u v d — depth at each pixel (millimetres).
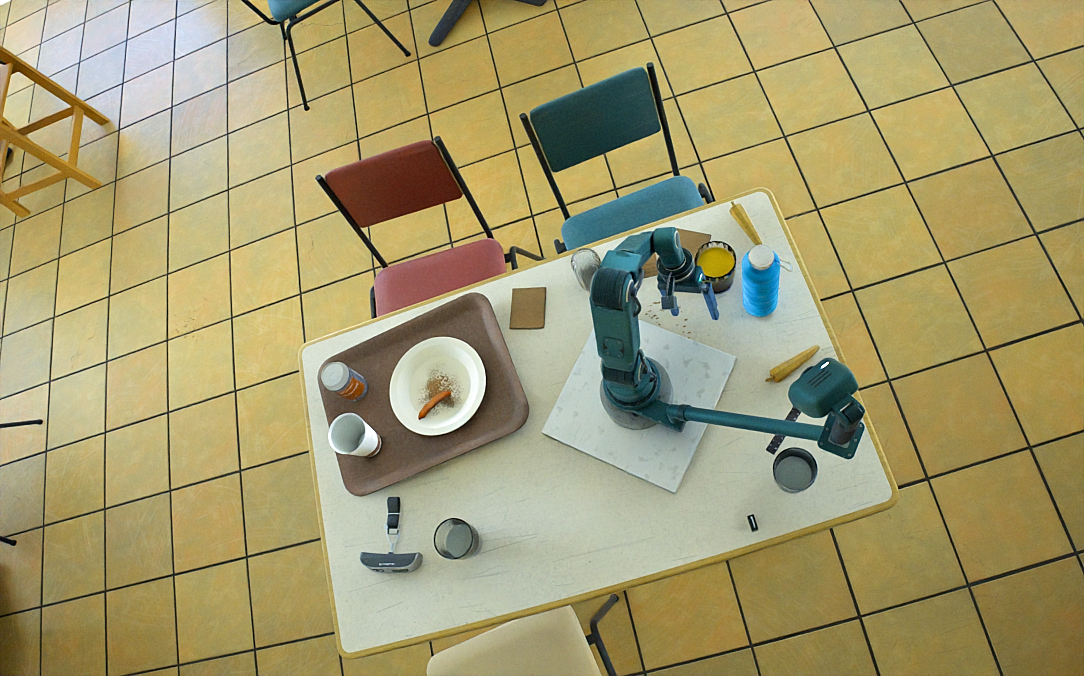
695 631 2087
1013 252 2245
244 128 3247
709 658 2052
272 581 2447
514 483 1598
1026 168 2330
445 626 1521
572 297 1722
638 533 1499
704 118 2689
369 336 1815
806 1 2772
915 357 2209
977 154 2388
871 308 2296
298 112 3197
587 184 2705
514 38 3046
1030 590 1906
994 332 2175
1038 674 1830
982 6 2584
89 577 2623
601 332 1287
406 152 1914
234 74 3399
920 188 2396
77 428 2883
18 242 3376
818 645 1993
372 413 1735
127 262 3137
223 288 2946
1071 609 1864
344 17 3354
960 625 1921
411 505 1635
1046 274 2195
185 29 3628
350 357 1790
